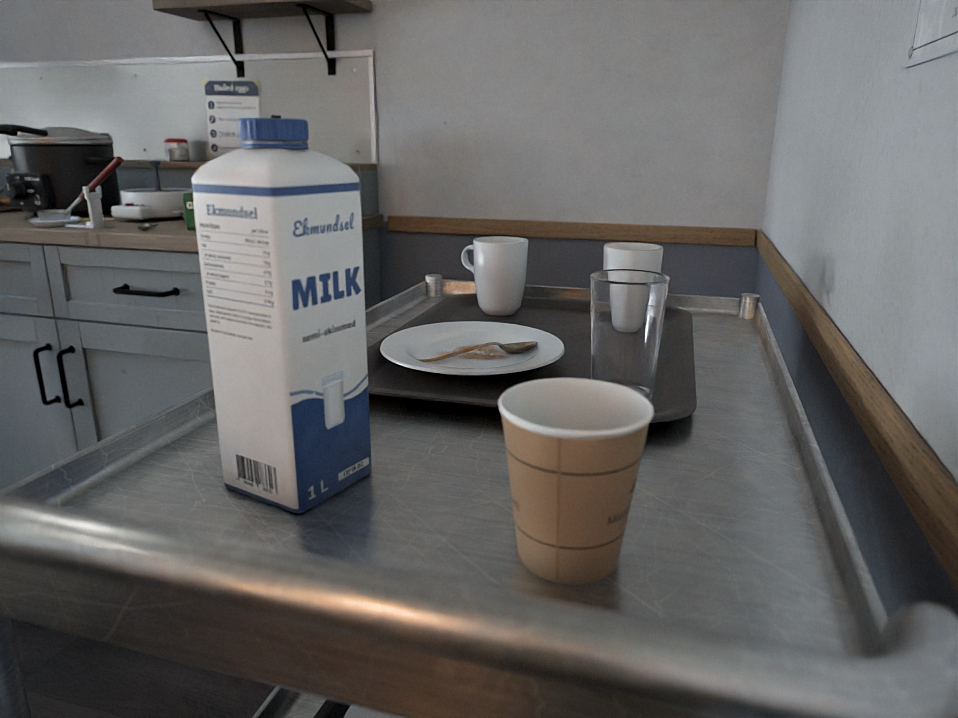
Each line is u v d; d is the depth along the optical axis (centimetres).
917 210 51.8
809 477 47.0
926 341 47.3
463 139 175.9
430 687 29.0
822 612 34.2
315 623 22.0
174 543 23.8
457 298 97.2
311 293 40.7
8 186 164.0
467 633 20.4
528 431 33.8
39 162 165.7
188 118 196.7
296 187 38.5
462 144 176.3
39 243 151.1
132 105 200.9
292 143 39.9
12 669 40.2
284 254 38.5
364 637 21.8
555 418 40.4
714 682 18.5
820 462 45.4
